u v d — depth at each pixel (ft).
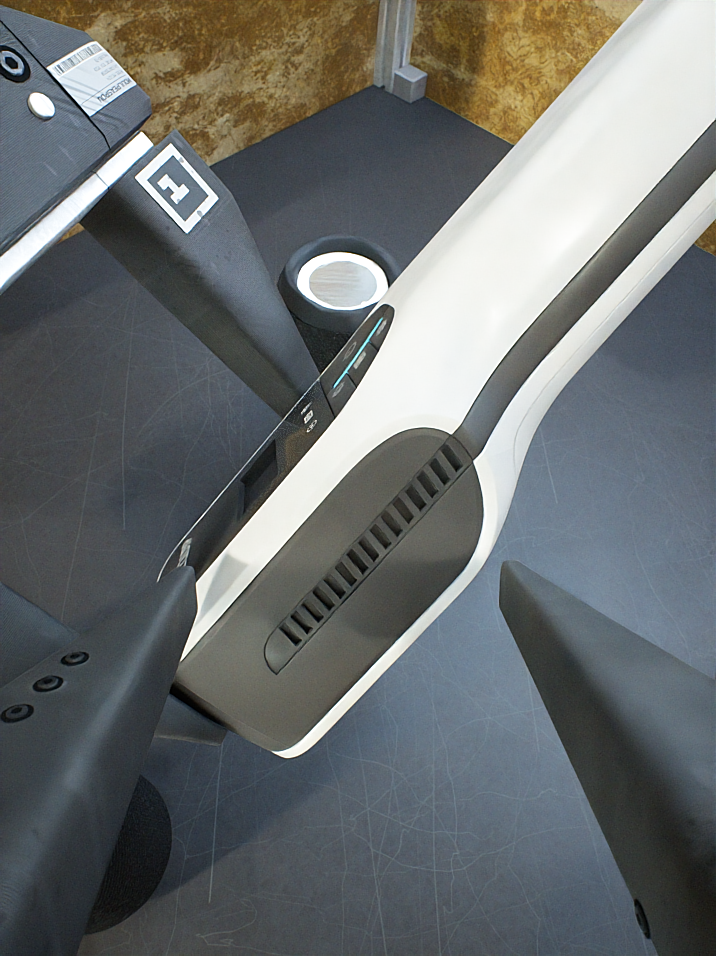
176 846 1.244
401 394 0.482
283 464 0.541
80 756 0.285
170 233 0.586
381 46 2.567
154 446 1.714
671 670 0.344
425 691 1.424
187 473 1.677
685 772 0.270
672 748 0.284
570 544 1.633
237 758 1.332
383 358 0.497
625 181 0.472
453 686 1.433
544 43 2.230
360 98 2.643
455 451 0.492
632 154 0.467
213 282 0.612
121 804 0.317
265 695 0.539
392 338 0.500
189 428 1.750
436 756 1.356
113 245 0.603
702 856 0.235
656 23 0.466
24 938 0.218
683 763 0.275
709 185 0.482
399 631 0.536
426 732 1.379
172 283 0.613
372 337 0.546
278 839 1.260
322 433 0.505
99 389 1.801
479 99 2.521
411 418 0.477
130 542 1.567
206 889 1.211
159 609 0.419
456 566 0.523
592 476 1.744
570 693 0.354
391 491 0.494
